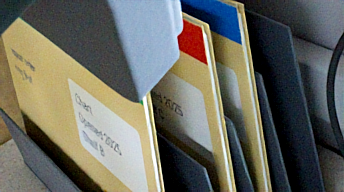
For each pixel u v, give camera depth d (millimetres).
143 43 51
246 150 568
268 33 539
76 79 577
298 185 636
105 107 543
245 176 545
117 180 578
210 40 488
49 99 662
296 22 636
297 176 628
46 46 615
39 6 56
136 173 535
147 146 498
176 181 586
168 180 605
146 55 52
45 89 662
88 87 560
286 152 621
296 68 532
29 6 53
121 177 567
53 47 599
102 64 57
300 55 616
